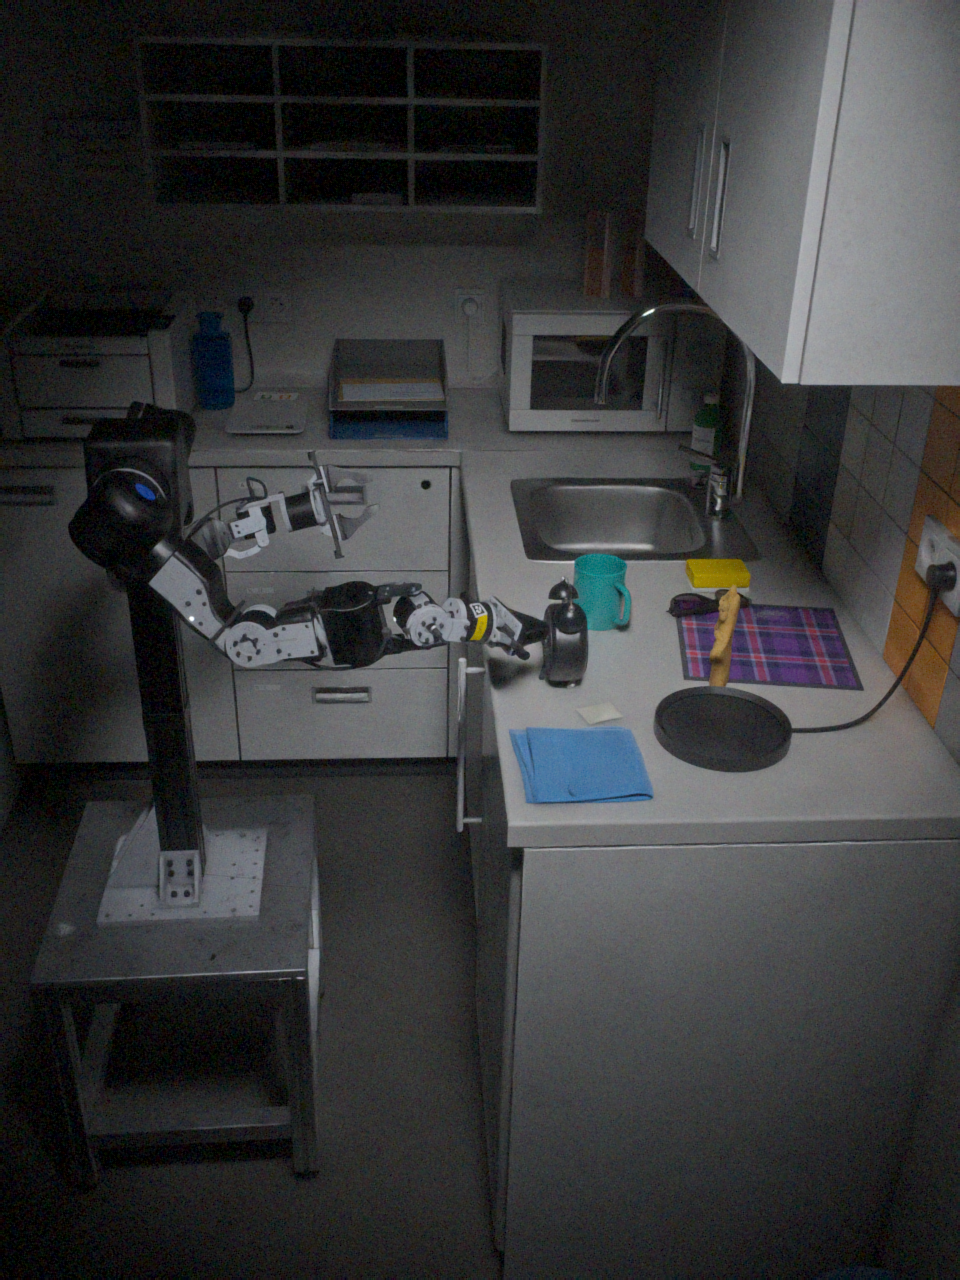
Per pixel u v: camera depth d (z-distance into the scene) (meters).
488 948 1.958
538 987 1.563
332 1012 2.367
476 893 2.458
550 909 1.502
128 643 2.775
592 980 1.563
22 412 2.527
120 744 2.902
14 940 2.523
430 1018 2.359
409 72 2.365
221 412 2.767
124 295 2.742
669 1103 1.681
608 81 2.669
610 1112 1.683
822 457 2.065
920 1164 1.708
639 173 2.764
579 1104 1.672
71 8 2.540
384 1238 1.943
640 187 2.779
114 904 1.914
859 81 1.118
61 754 2.905
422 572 2.733
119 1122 1.962
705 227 1.558
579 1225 1.796
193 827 1.907
